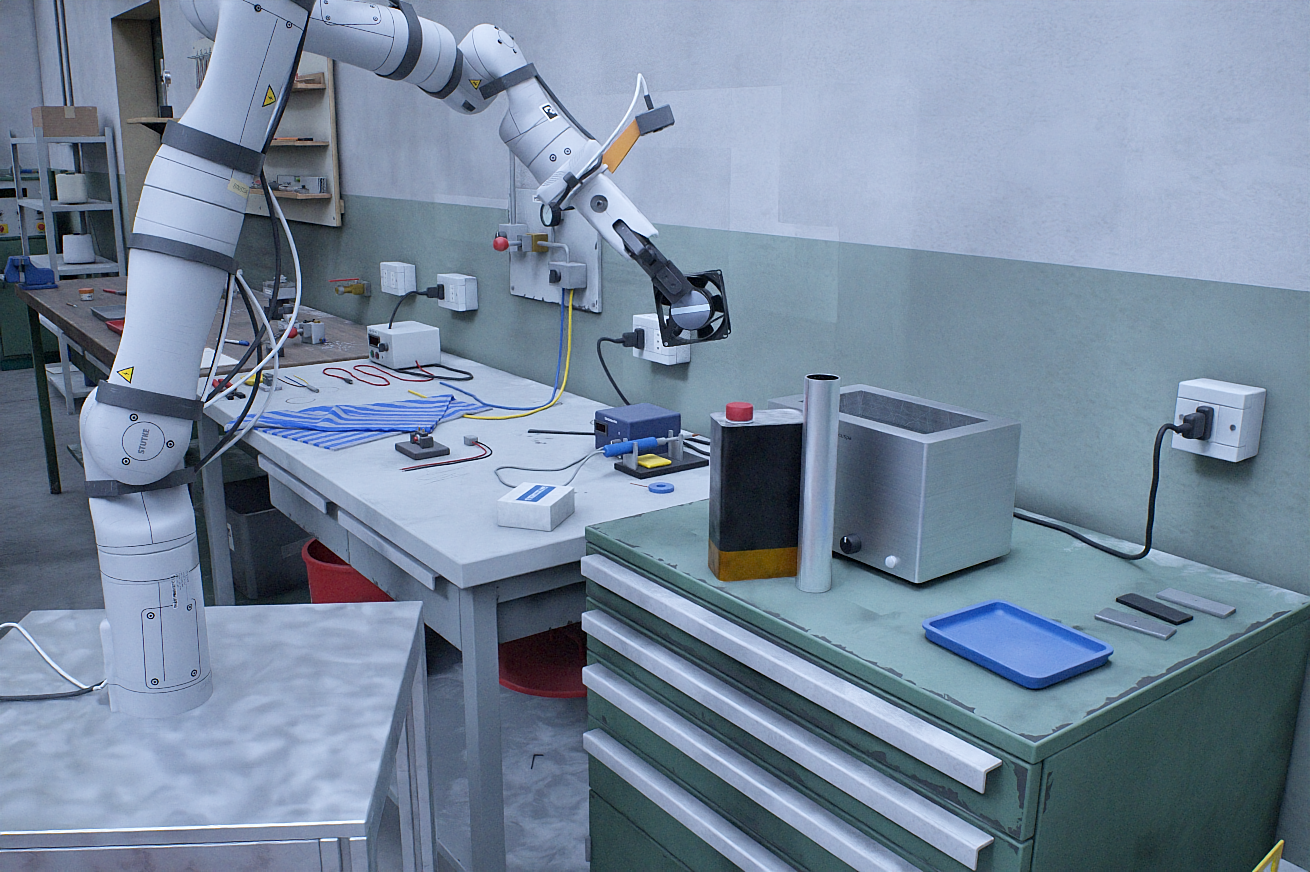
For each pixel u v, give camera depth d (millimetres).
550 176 1289
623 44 2231
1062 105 1476
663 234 2216
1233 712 1209
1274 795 1335
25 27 7587
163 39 4971
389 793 2257
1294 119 1242
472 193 2826
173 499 1101
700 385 2191
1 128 7631
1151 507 1298
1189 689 1130
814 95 1835
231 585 2813
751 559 1335
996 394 1632
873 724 1094
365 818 942
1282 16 1235
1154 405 1434
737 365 2093
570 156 1281
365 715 1113
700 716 1375
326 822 935
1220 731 1198
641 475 1914
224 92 998
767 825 1298
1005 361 1610
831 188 1835
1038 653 1141
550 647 2059
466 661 1637
